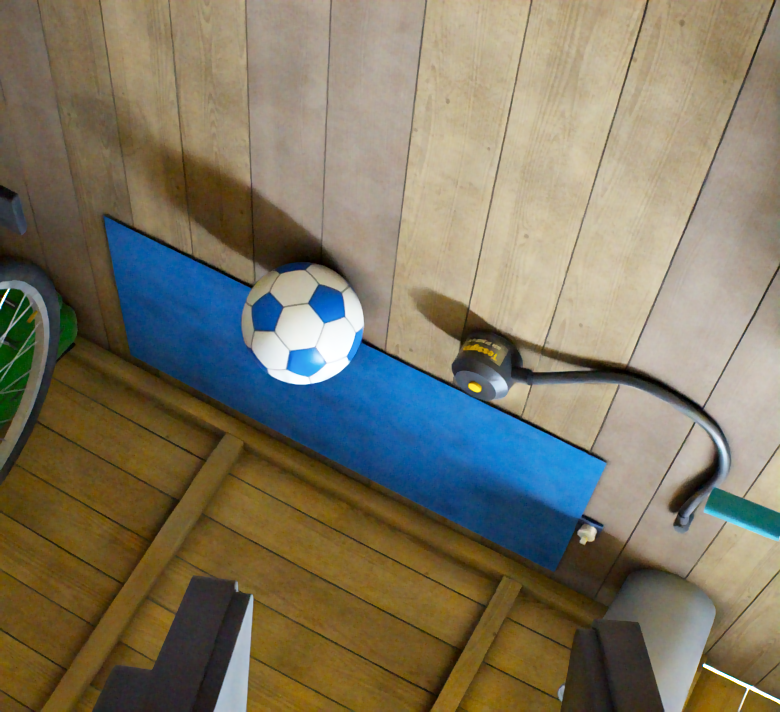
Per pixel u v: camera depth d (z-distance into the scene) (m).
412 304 2.354
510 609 2.974
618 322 2.092
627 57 1.640
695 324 1.996
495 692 2.870
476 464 2.680
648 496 2.470
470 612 2.965
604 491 2.537
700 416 2.152
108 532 3.006
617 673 0.137
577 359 2.231
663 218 1.846
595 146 1.801
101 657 2.808
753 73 1.553
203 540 3.013
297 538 3.031
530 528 2.788
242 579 2.971
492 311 2.246
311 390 2.785
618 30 1.611
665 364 2.116
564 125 1.799
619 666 0.138
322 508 3.074
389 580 2.993
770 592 2.526
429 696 2.857
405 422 2.688
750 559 2.465
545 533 2.773
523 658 2.915
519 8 1.666
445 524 3.017
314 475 3.064
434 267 2.229
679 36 1.568
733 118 1.628
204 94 2.160
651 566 2.685
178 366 3.030
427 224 2.142
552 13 1.644
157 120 2.291
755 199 1.721
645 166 1.782
